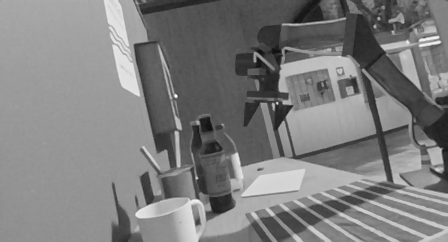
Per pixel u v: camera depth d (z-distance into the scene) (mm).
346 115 5753
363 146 5151
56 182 320
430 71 9394
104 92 622
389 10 11346
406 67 6018
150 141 1116
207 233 471
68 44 458
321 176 670
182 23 2384
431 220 301
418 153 3522
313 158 5249
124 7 1218
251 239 404
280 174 791
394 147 4321
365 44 566
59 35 424
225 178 578
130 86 954
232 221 503
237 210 562
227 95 2373
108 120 605
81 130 439
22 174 255
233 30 2426
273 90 693
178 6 2383
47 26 383
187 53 2367
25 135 276
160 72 1278
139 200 711
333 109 5737
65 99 402
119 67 842
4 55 263
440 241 248
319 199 504
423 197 375
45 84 347
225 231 461
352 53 581
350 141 5712
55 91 373
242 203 604
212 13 2419
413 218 323
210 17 2414
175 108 1736
